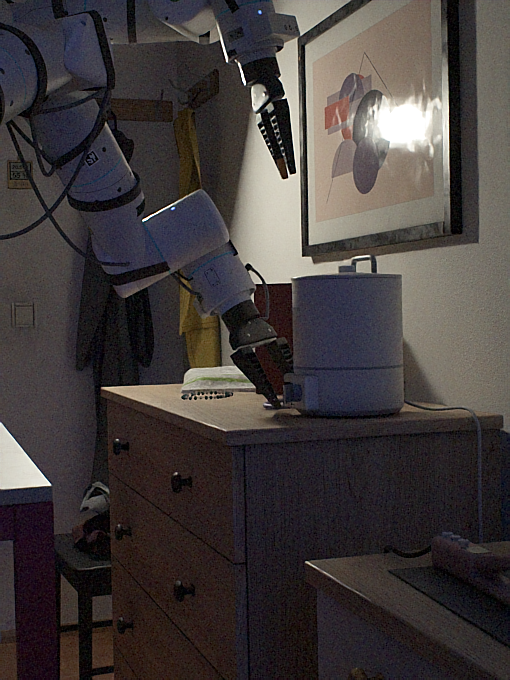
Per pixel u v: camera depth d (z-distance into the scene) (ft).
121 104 11.447
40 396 11.288
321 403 5.391
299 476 5.101
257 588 5.045
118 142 11.284
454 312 5.976
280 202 8.639
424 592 3.503
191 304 10.256
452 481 5.361
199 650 5.664
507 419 5.483
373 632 3.510
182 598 5.677
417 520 5.304
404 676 3.298
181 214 5.689
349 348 5.336
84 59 4.686
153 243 5.658
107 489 8.757
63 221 11.328
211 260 5.954
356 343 5.335
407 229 6.336
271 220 8.860
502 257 5.484
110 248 5.571
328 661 3.896
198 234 5.690
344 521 5.179
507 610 3.269
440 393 6.159
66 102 5.076
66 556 8.577
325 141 7.573
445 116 5.859
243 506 5.020
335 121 7.391
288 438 5.037
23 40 4.370
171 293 11.715
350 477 5.185
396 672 3.352
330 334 5.355
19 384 11.217
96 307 10.981
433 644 3.039
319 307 5.378
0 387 11.156
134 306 11.405
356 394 5.342
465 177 5.817
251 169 9.321
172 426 6.086
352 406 5.343
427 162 6.128
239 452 5.009
